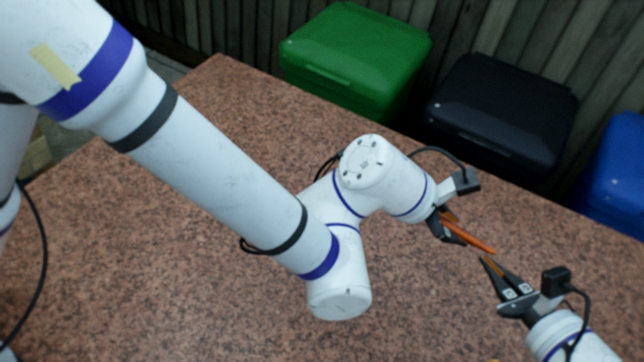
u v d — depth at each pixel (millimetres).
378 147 771
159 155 512
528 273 1267
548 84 1864
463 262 1264
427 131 1728
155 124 490
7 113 612
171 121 504
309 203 838
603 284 1273
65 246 1149
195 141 528
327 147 1496
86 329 1022
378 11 2217
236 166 573
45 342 994
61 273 1101
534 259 1301
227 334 1054
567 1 1809
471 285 1219
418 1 2101
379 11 2214
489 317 1164
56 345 992
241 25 2688
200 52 2977
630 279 1296
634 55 1807
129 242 1178
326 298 720
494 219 1380
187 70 3079
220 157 554
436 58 2211
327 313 755
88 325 1029
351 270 738
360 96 1783
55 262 1118
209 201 573
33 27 393
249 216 604
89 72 430
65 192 1255
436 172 1481
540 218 1406
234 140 1465
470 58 1917
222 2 2640
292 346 1054
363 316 1124
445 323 1138
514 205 1428
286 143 1484
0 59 398
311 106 1621
